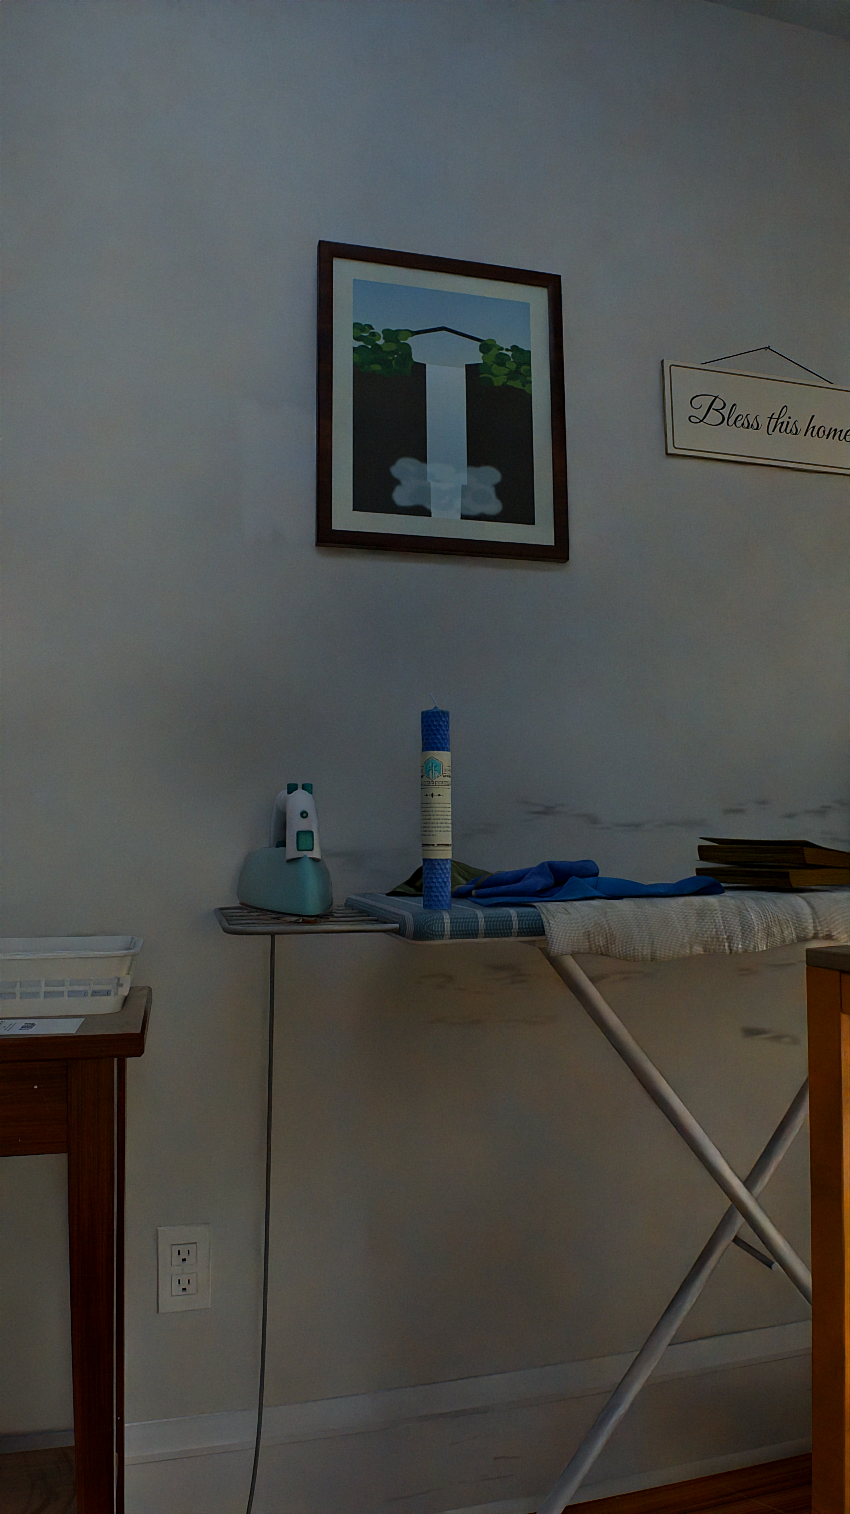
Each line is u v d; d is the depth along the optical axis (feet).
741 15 5.366
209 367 4.418
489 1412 4.306
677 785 4.843
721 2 5.315
